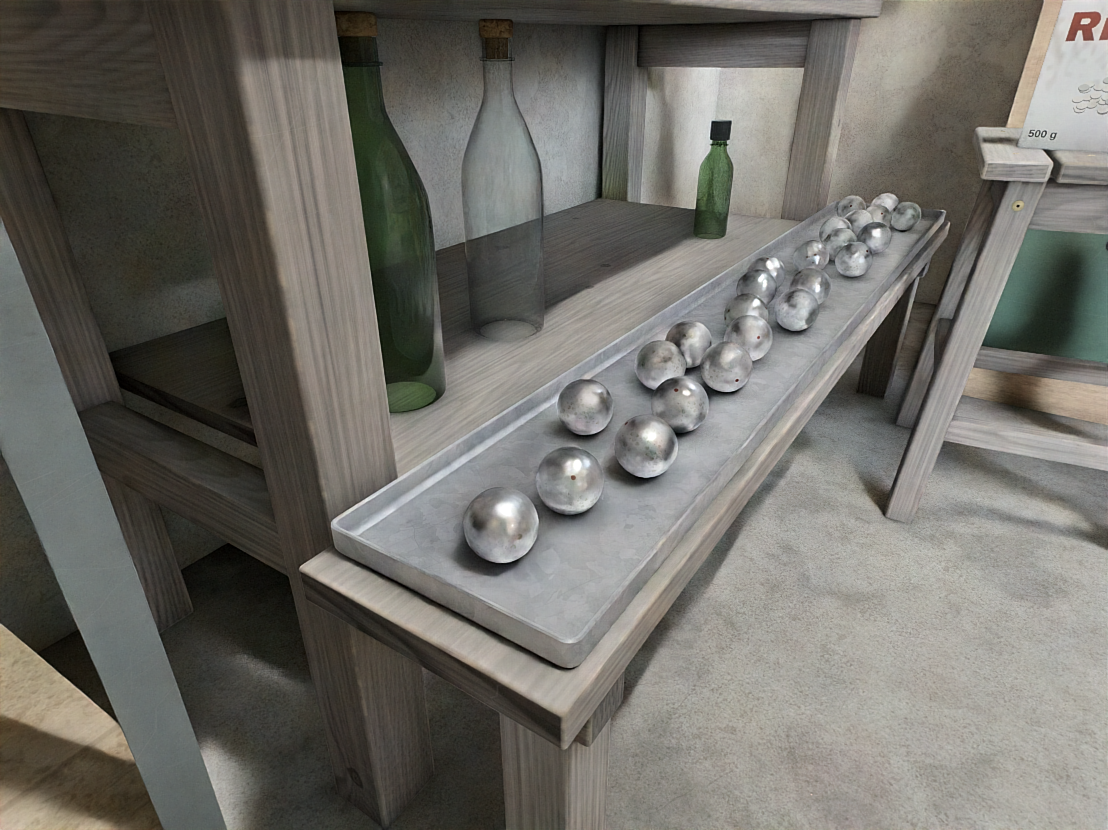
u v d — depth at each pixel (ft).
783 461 3.498
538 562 1.312
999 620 2.543
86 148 2.160
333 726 1.788
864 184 5.501
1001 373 3.987
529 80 3.790
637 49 4.112
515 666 1.111
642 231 3.743
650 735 2.120
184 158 2.401
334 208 1.207
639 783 1.985
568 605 1.211
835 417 3.907
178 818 1.456
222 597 2.660
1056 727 2.157
